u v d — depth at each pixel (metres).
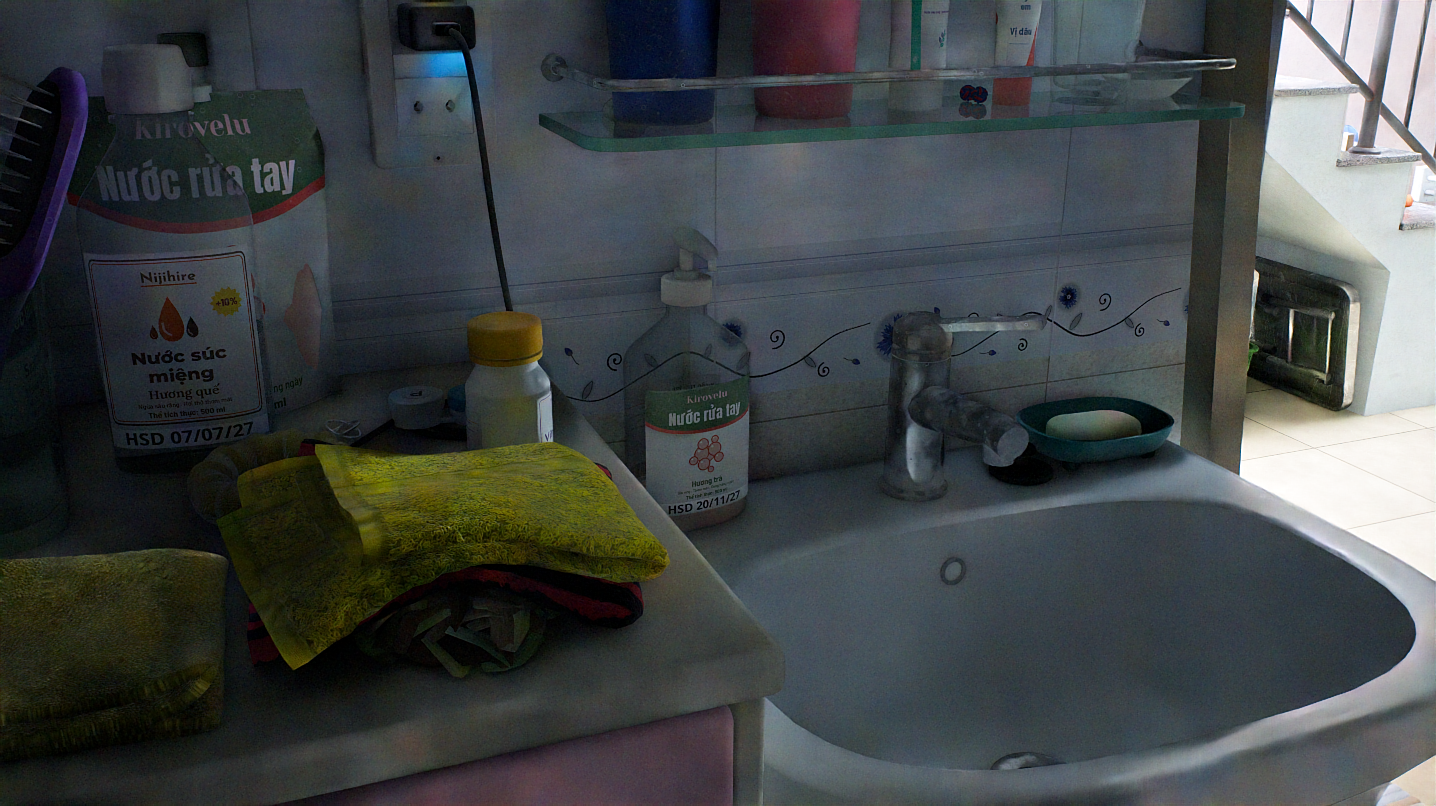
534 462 0.627
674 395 0.875
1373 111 3.273
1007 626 0.982
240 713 0.485
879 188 0.974
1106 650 1.003
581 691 0.503
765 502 0.967
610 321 0.926
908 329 0.936
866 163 0.963
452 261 0.869
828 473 1.020
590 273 0.909
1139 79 0.941
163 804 0.450
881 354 1.021
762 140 0.786
